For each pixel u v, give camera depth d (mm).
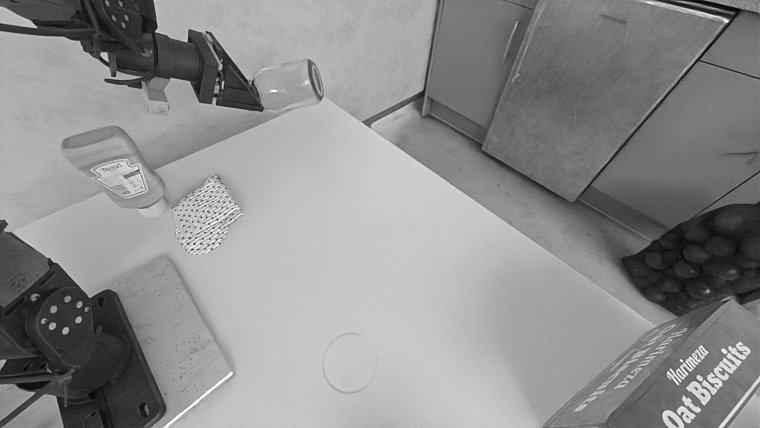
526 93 1333
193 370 332
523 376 349
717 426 233
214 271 422
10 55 668
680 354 266
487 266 439
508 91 1390
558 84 1219
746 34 837
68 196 902
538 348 369
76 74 757
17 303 230
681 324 319
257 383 338
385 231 473
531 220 1432
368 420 319
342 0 1130
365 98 1536
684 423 234
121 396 307
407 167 568
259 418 317
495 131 1555
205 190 483
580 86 1165
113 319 355
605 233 1395
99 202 495
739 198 1026
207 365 336
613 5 976
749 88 883
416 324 383
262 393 332
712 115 969
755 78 866
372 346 365
